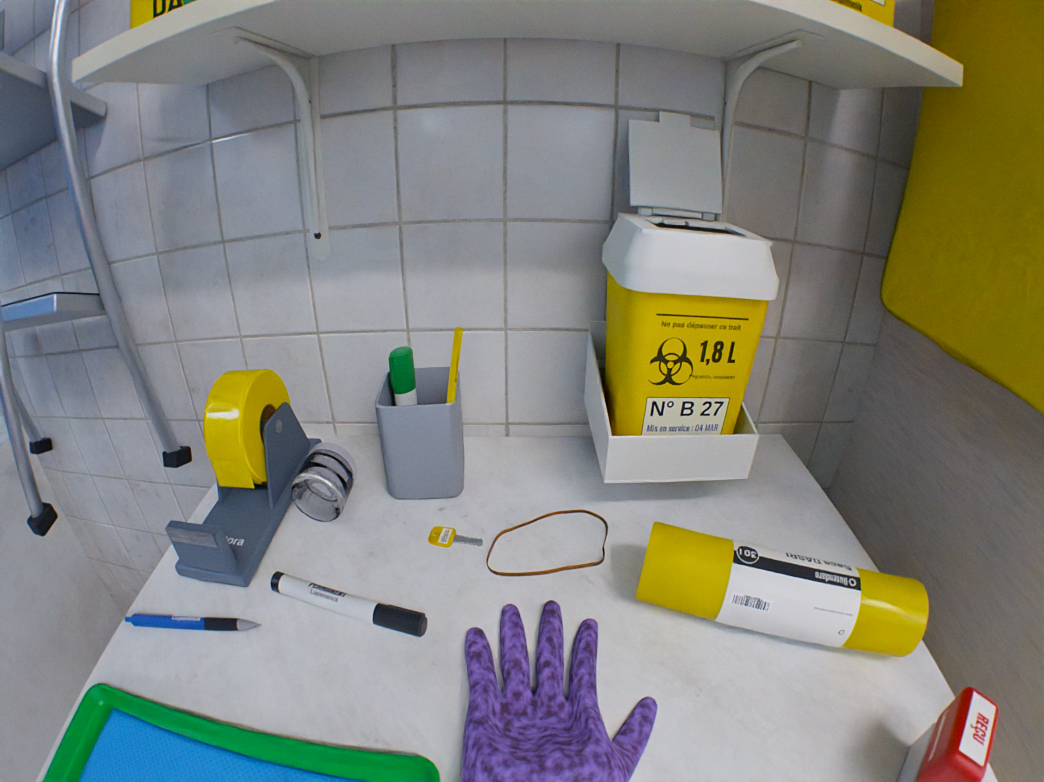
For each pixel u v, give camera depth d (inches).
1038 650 8.46
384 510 17.30
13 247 15.96
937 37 9.22
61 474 23.34
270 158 15.86
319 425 21.49
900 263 12.68
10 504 19.63
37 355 19.19
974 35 7.61
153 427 21.49
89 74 7.93
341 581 14.22
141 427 21.52
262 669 11.09
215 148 15.41
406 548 15.67
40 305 12.73
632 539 16.13
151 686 9.75
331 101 15.05
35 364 19.40
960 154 9.40
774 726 9.73
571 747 9.17
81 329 18.64
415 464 17.00
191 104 14.41
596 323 19.21
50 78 9.65
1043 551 9.13
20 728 16.08
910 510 16.83
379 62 14.48
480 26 12.65
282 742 8.79
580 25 12.36
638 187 15.38
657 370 14.57
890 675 10.19
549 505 17.74
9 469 19.79
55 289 17.45
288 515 16.74
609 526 16.72
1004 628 10.33
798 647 11.71
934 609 14.41
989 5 6.60
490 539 16.17
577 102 15.41
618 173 16.57
